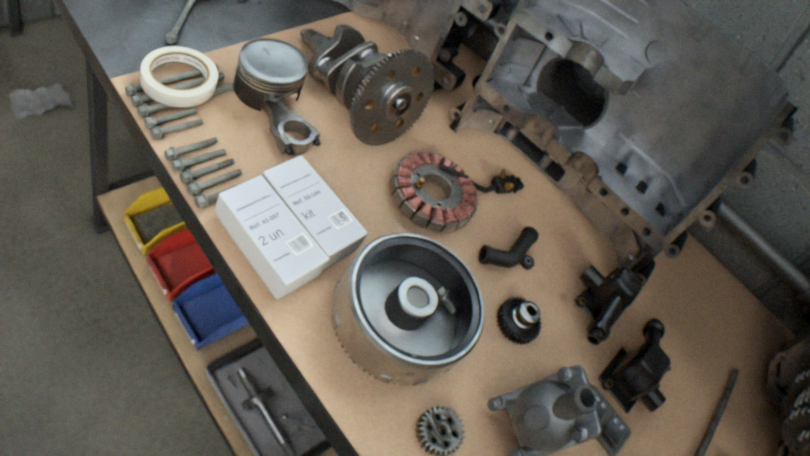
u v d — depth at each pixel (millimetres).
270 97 639
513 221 517
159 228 1349
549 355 376
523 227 509
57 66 2215
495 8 558
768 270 370
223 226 511
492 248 467
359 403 359
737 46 332
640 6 435
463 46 814
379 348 354
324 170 580
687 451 261
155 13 827
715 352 336
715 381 309
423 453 317
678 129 400
